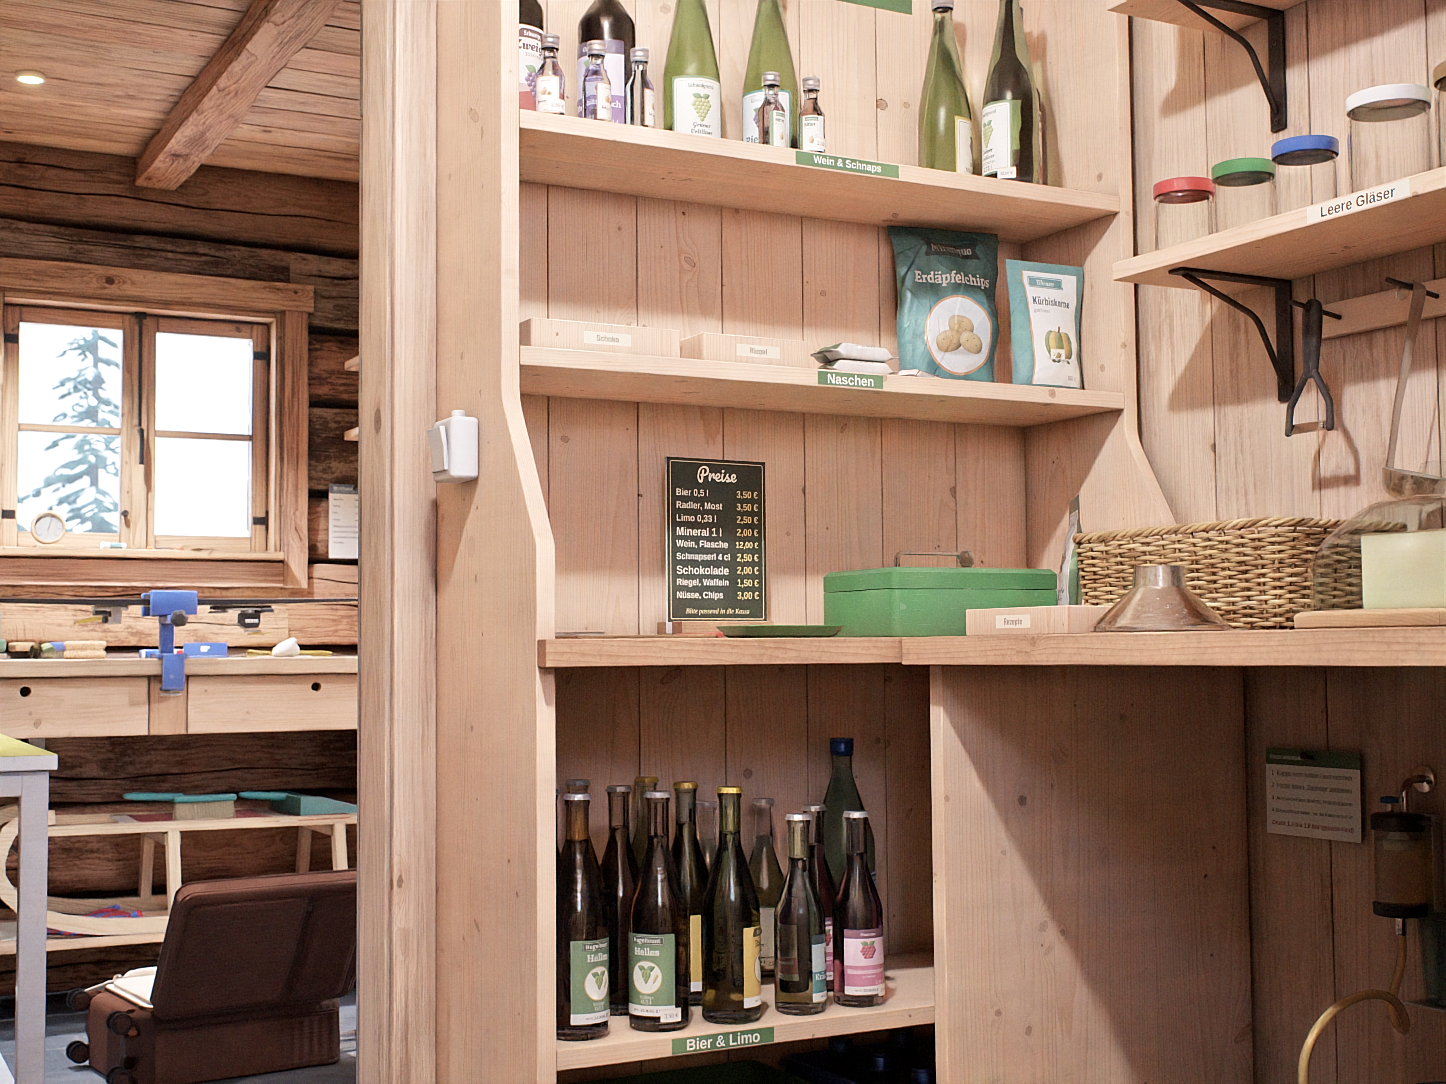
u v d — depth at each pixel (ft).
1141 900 7.100
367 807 7.204
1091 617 6.134
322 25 11.962
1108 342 8.030
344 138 15.533
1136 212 8.092
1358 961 6.881
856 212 7.947
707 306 7.764
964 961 6.681
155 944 15.729
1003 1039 6.745
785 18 8.038
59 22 12.631
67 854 15.434
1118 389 7.964
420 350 7.127
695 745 7.613
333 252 16.954
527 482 6.345
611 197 7.574
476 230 6.794
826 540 7.982
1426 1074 6.591
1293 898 7.181
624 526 7.514
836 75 8.151
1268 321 7.363
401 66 7.159
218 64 13.200
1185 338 7.794
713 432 7.742
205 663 14.303
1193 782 7.263
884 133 8.258
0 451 15.336
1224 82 7.615
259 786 16.243
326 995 12.461
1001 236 8.432
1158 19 7.408
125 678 14.179
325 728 14.914
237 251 16.416
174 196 16.198
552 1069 6.120
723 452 7.765
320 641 16.560
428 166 7.189
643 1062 7.414
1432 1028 6.572
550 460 7.372
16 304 15.741
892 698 8.100
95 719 14.054
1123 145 8.008
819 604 7.946
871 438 8.127
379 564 7.133
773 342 7.126
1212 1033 7.234
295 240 16.717
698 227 7.765
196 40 13.016
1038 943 6.848
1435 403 6.621
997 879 6.774
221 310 16.299
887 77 8.284
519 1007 6.248
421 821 7.017
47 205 15.675
